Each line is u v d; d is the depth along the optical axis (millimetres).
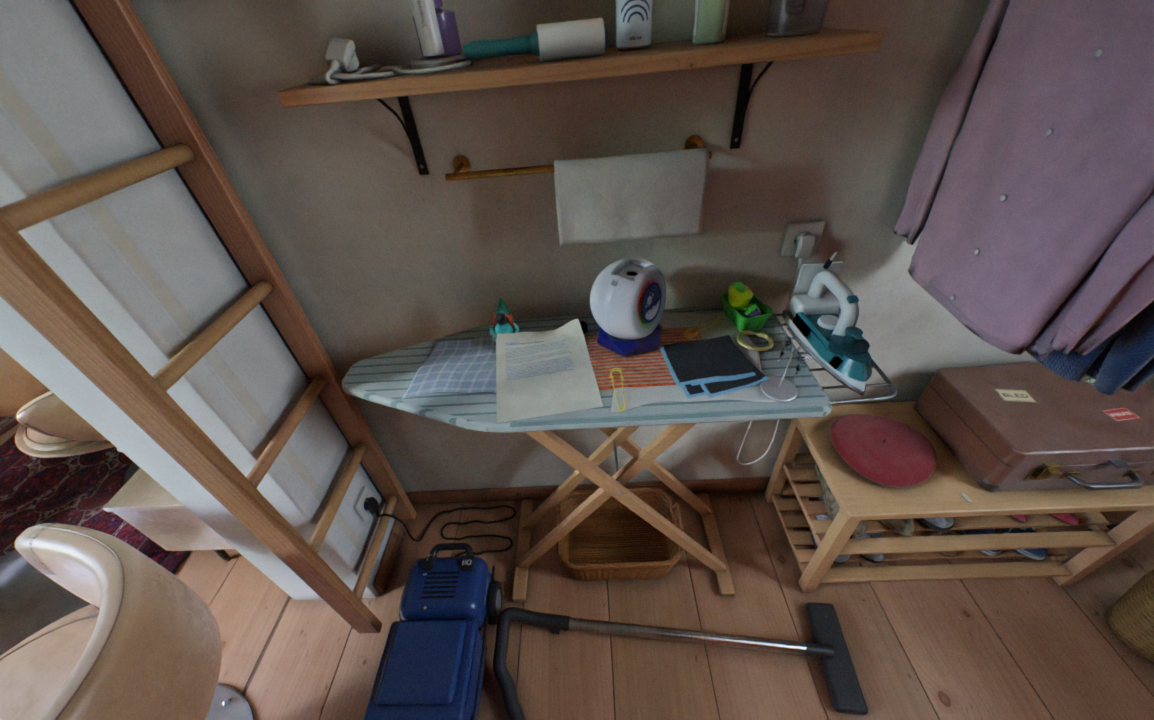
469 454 1556
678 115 864
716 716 1159
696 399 868
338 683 1288
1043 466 1016
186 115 769
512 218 1001
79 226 664
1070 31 600
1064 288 622
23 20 610
